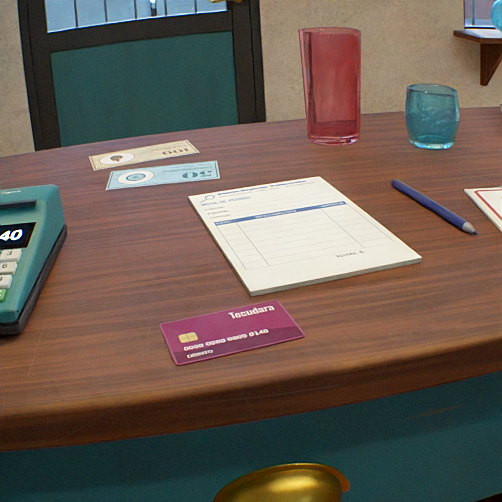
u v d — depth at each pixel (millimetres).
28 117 2650
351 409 441
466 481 501
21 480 417
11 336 452
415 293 476
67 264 555
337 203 632
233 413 402
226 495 449
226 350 423
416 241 556
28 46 2540
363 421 448
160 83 2736
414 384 421
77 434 388
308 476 449
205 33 2682
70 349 434
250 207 635
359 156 778
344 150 802
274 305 471
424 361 414
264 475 449
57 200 570
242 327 447
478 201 622
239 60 2742
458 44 2863
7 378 404
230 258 537
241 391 396
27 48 2543
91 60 2636
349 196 660
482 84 2939
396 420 454
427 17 2785
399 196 653
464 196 646
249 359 414
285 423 435
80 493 430
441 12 2785
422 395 449
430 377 421
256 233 579
